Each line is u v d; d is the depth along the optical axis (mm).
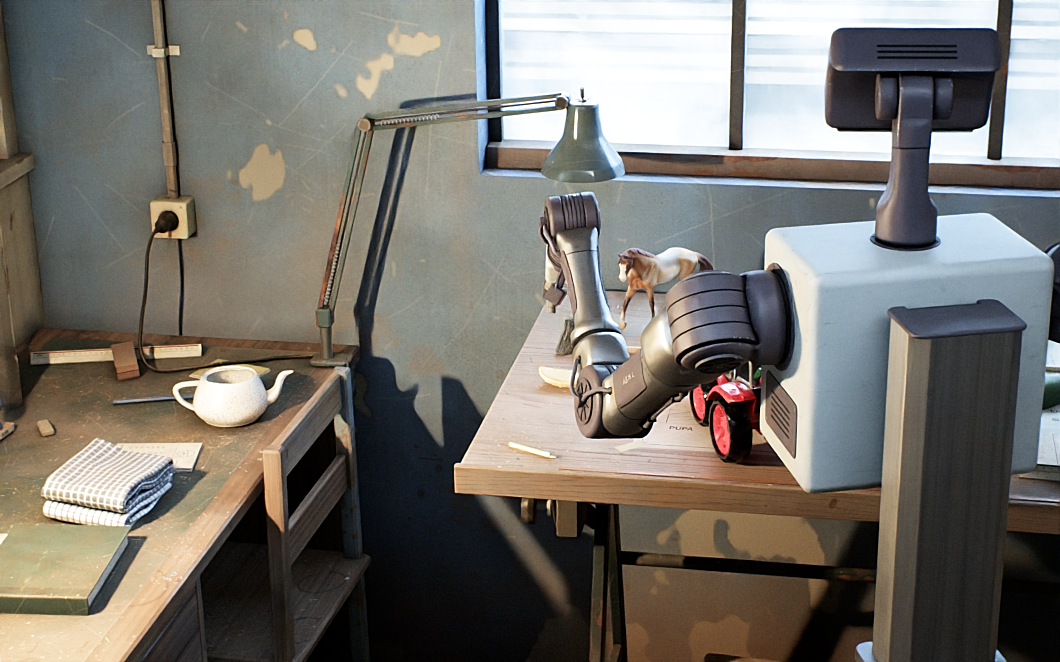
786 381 2189
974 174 3356
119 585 2723
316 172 3535
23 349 3616
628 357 2512
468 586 3791
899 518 2085
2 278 3563
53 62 3556
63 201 3655
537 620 3789
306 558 3455
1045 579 3550
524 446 2776
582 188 3448
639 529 3673
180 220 3570
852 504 2605
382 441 3711
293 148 3526
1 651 2553
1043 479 2655
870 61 2088
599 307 2549
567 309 3341
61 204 3658
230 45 3477
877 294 2082
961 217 2254
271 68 3478
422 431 3686
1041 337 2140
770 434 2271
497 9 3451
